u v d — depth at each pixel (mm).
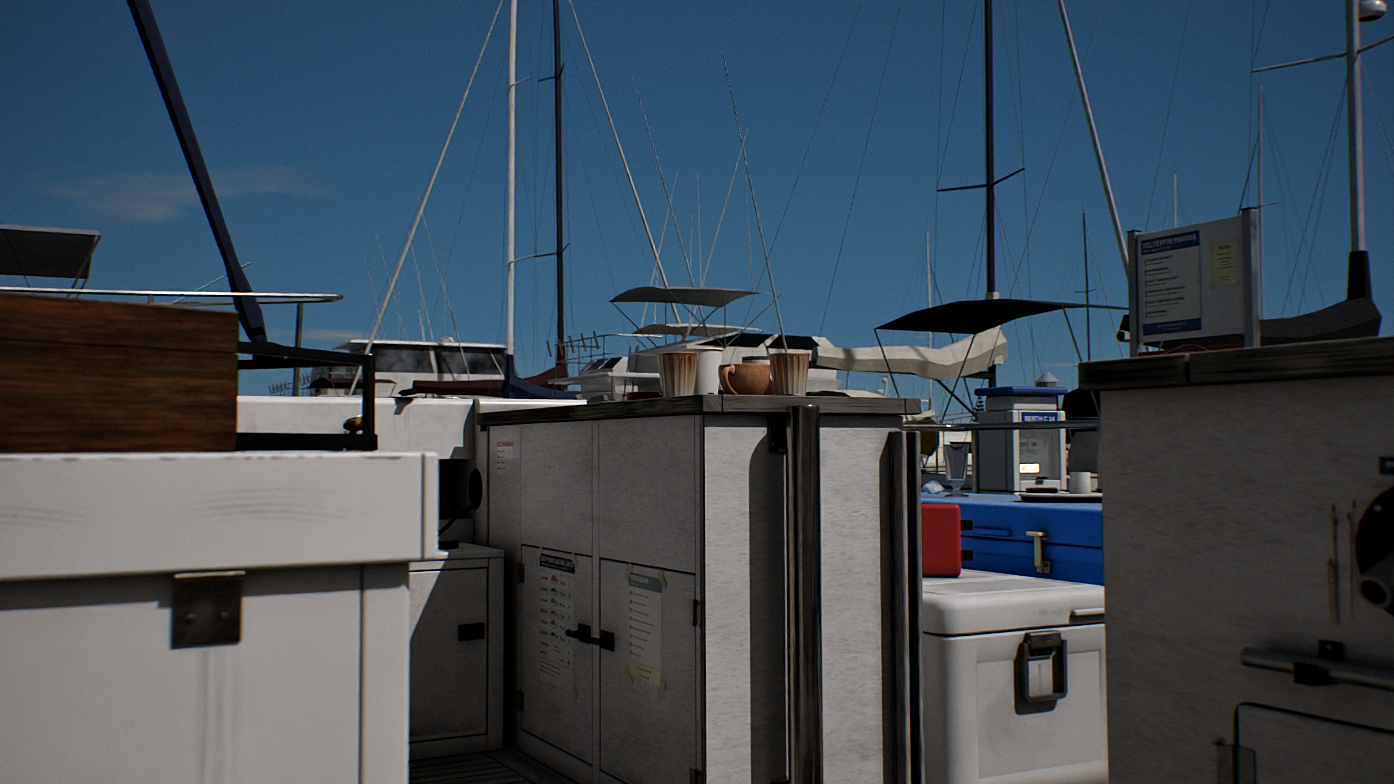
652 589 2537
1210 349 6483
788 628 2361
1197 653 1391
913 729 2526
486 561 3162
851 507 2506
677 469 2452
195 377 1140
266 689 1035
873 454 2536
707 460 2361
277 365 1949
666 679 2479
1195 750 1391
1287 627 1295
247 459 1018
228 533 1009
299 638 1048
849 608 2494
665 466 2496
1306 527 1278
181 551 993
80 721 972
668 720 2469
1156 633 1439
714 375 2724
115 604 986
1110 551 1500
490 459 3377
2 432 1020
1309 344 1252
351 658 1067
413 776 2909
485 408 3461
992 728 2653
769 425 2421
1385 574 1124
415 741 3066
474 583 3147
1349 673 1203
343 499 1052
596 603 2770
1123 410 1486
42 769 959
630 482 2632
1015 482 4827
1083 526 3046
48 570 950
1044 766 2714
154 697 996
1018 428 4095
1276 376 1283
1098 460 3793
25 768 954
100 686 979
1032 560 3201
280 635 1042
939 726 2620
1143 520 1458
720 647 2357
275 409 3252
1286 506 1298
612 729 2690
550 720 2987
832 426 2493
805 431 2356
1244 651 1306
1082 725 2768
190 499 997
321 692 1055
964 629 2623
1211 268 6486
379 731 1075
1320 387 1268
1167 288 6722
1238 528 1348
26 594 958
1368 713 1219
